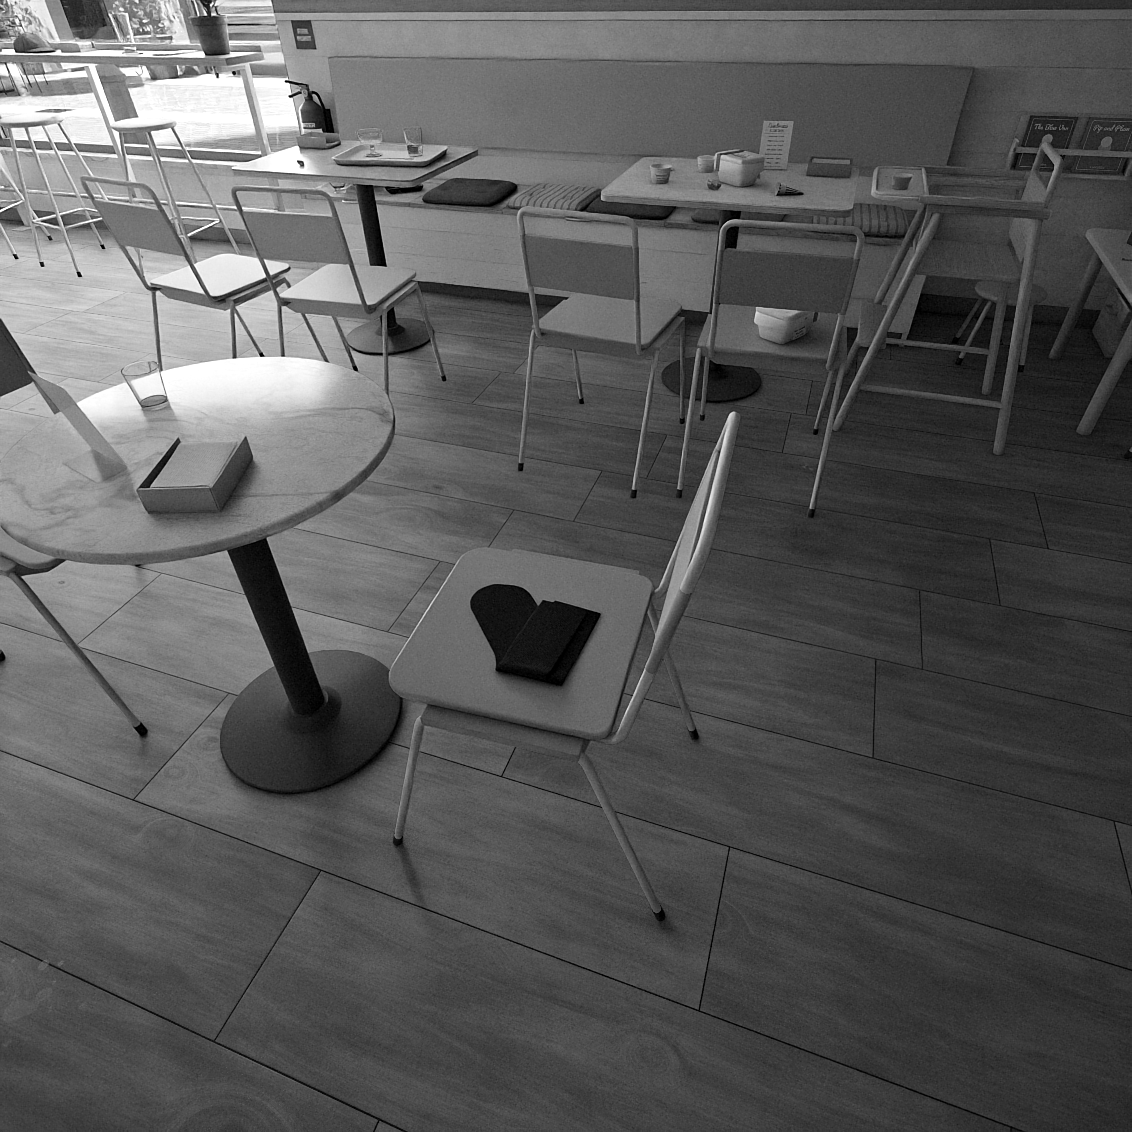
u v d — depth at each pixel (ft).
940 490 7.600
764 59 10.120
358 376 4.416
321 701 5.308
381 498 7.682
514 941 4.184
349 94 12.153
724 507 7.439
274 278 8.749
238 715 5.414
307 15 11.771
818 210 7.163
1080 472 7.811
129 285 13.036
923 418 8.779
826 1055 3.722
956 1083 3.619
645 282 10.972
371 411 4.067
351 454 3.713
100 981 4.060
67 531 3.248
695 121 10.681
